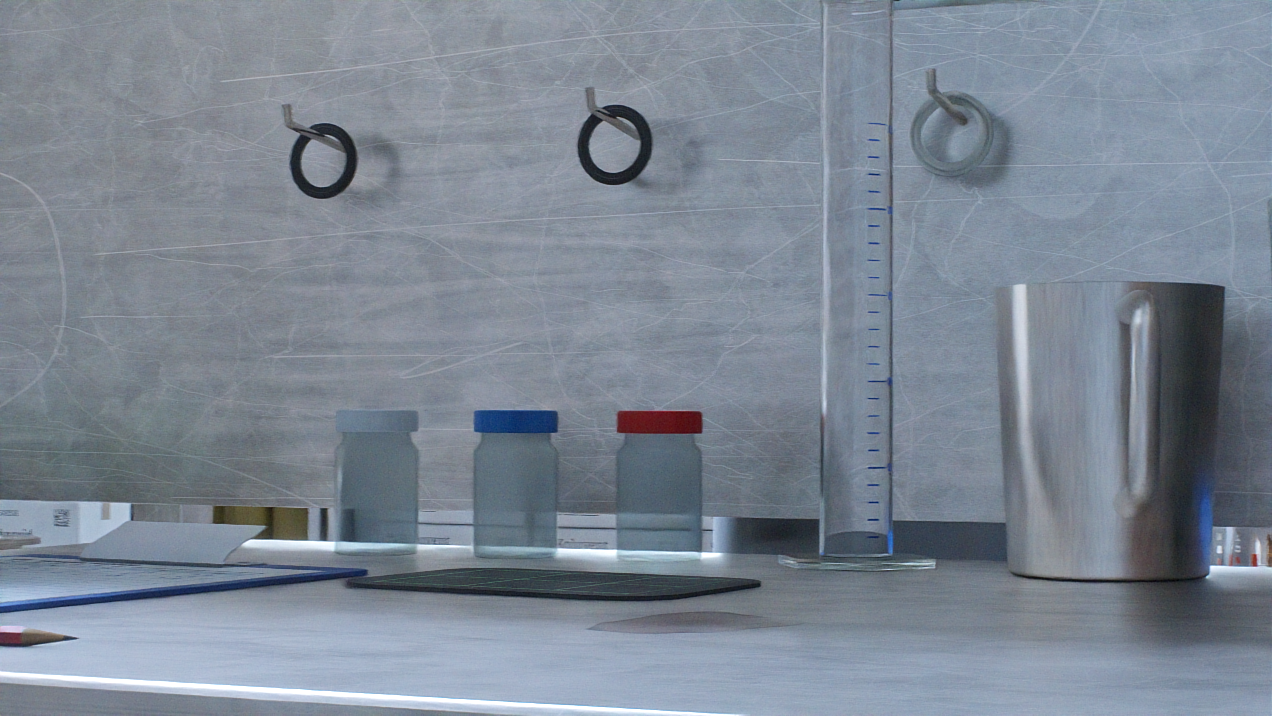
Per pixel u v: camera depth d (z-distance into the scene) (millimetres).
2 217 1597
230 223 1526
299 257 1505
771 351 1379
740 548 1432
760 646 795
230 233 1525
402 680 687
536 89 1443
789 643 806
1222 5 1283
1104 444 1113
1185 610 950
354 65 1493
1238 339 1275
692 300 1399
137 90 1557
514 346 1444
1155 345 1064
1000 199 1329
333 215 1496
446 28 1468
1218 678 698
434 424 1464
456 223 1462
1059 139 1317
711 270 1395
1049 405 1126
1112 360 1111
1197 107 1287
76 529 6197
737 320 1388
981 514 1328
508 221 1448
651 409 1408
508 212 1448
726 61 1395
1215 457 1146
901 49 1354
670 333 1404
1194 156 1287
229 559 1263
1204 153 1285
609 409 1418
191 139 1539
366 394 1483
